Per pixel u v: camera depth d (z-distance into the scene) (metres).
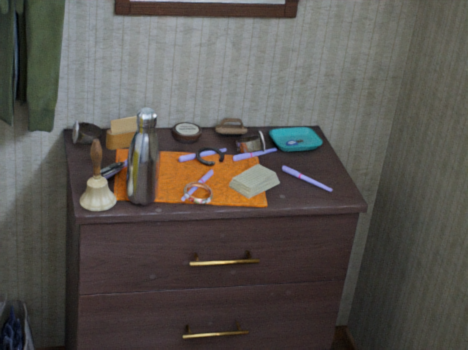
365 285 2.757
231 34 2.278
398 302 2.526
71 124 2.310
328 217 2.159
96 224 2.019
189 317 2.227
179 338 2.256
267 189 2.164
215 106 2.378
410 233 2.439
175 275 2.147
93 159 1.966
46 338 2.665
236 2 2.222
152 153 1.969
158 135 2.333
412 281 2.435
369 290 2.728
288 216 2.130
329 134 2.508
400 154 2.488
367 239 2.733
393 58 2.424
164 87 2.315
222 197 2.104
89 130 2.291
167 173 2.169
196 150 2.288
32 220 2.437
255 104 2.403
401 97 2.472
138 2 2.155
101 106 2.303
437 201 2.281
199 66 2.305
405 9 2.353
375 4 2.326
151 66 2.275
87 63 2.231
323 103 2.449
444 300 2.258
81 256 2.056
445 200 2.239
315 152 2.346
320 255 2.217
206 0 2.202
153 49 2.252
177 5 2.181
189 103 2.356
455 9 2.164
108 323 2.179
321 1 2.286
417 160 2.386
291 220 2.138
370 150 2.569
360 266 2.793
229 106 2.388
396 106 2.505
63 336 2.675
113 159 2.206
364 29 2.357
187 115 2.373
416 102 2.383
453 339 2.217
